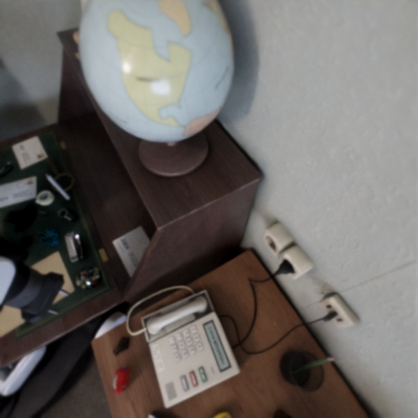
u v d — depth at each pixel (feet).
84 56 1.119
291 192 1.669
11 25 3.468
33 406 3.495
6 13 3.355
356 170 1.138
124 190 3.107
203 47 1.056
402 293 1.213
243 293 2.496
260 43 1.323
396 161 0.960
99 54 1.044
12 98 4.143
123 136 2.046
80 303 2.415
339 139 1.146
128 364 2.190
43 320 2.340
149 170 1.843
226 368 2.012
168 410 2.023
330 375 2.136
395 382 1.570
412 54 0.772
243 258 2.686
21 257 1.675
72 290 2.478
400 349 1.398
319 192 1.424
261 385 2.104
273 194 1.889
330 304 1.720
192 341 2.155
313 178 1.417
